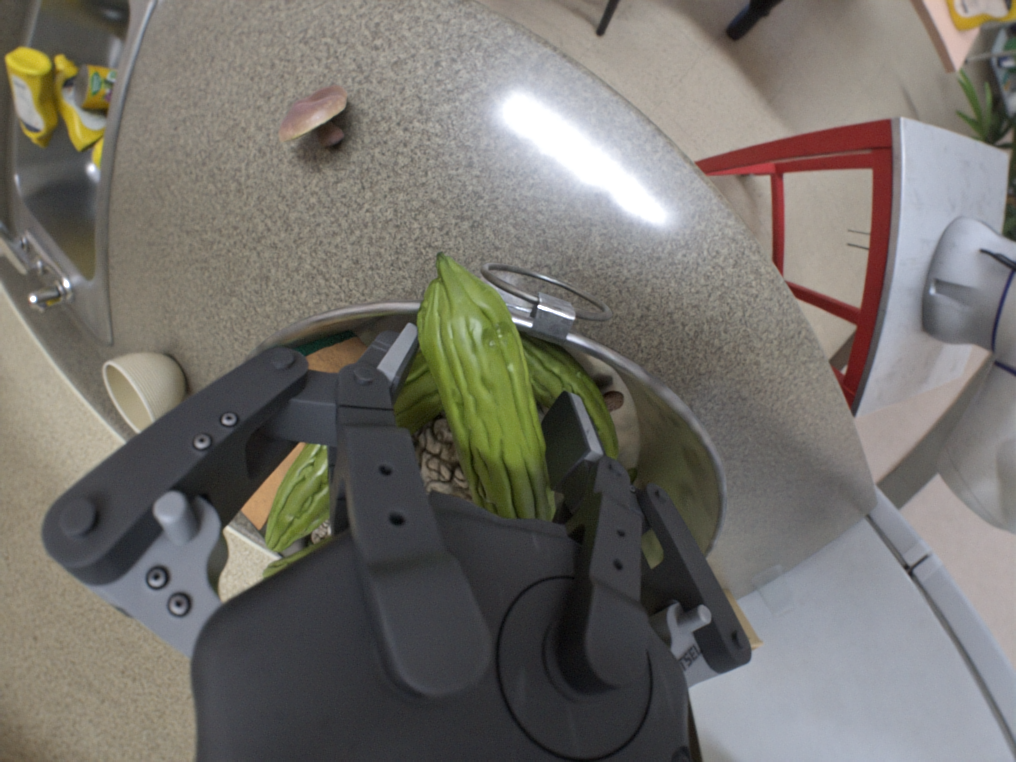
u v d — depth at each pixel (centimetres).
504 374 9.3
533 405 11.1
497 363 9.1
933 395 62.3
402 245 21.0
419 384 14.6
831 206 82.5
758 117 72.4
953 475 17.1
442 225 20.3
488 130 17.0
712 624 5.4
